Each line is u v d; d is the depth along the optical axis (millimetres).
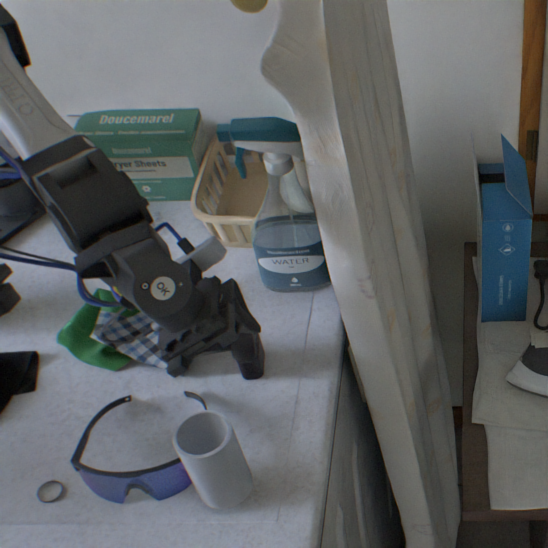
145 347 1095
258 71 1386
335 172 869
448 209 1624
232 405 1058
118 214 851
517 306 1398
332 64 815
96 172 842
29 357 1089
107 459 1007
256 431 1035
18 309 1151
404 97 1429
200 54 1360
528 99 1414
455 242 1691
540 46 1339
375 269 1010
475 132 1486
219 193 1302
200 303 936
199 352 929
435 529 1559
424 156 1525
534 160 1503
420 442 1387
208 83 1402
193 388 1073
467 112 1454
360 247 940
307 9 781
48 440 1022
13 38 907
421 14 1313
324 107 821
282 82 787
